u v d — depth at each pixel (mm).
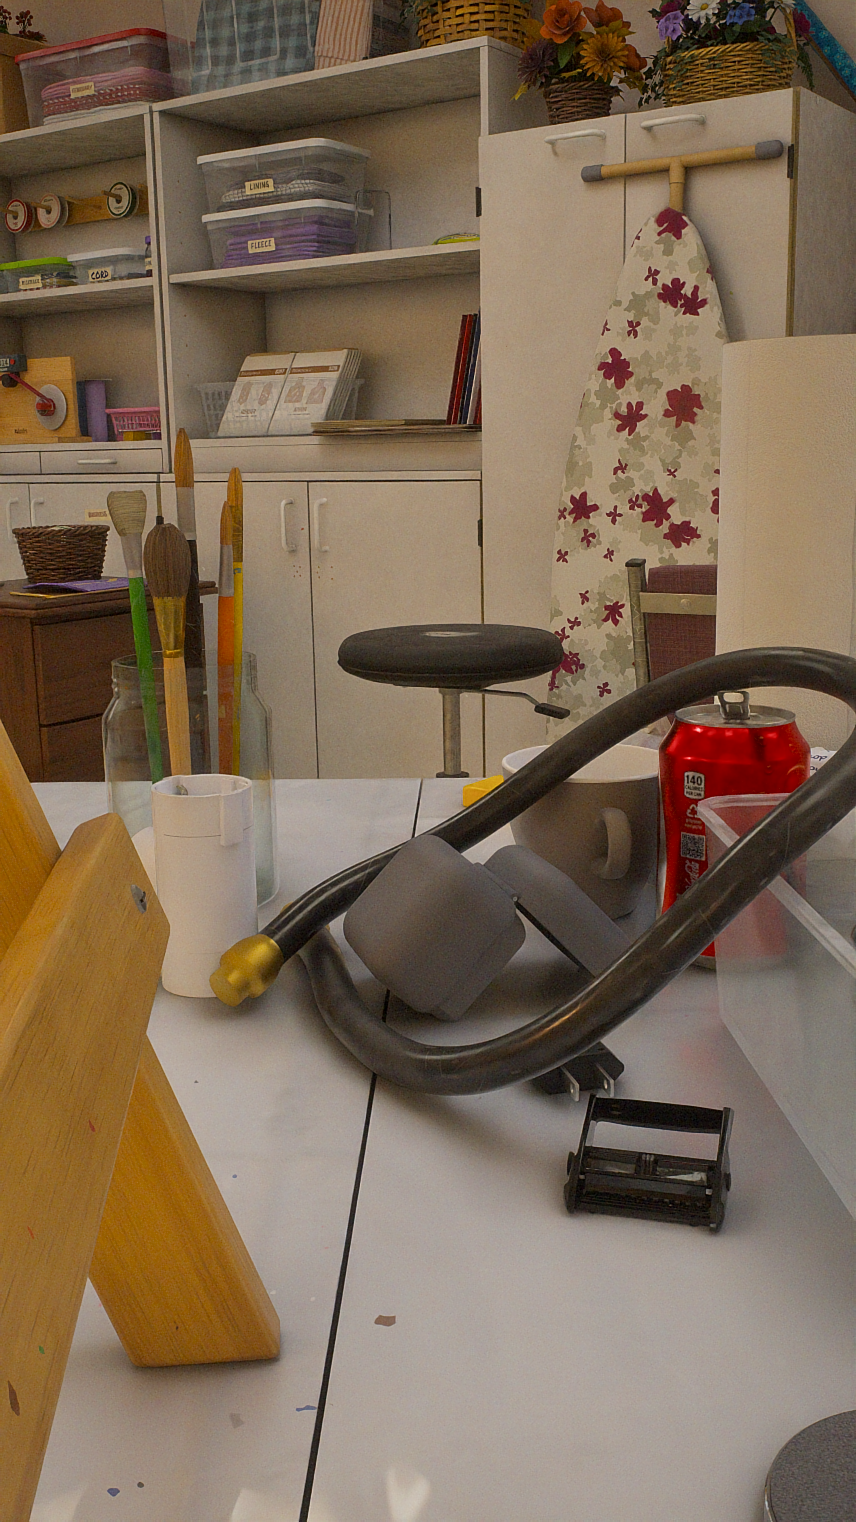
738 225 2416
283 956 618
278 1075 549
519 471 2733
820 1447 328
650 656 1690
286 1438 347
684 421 2438
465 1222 442
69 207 3745
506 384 2714
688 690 645
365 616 3022
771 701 826
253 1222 445
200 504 3219
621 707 663
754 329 2433
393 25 3036
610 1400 358
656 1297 401
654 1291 404
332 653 3089
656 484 2479
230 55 3109
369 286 3299
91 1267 365
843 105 2668
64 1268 212
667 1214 440
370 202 3256
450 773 2357
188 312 3270
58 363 3586
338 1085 540
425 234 3193
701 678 640
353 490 2979
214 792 651
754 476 810
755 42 2422
